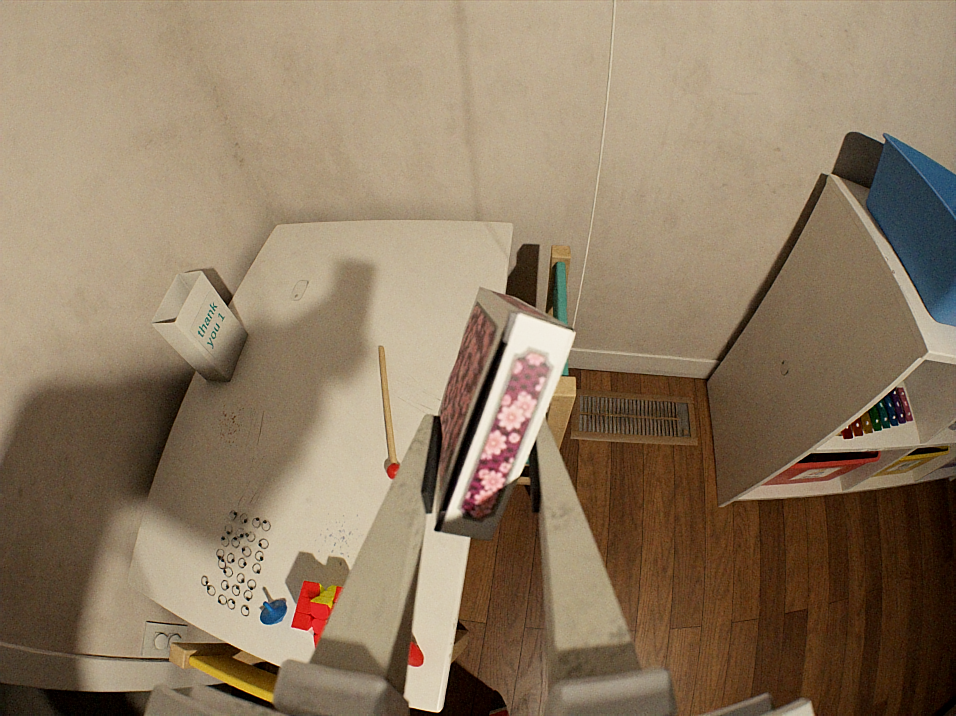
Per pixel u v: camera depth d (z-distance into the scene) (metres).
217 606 0.375
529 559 0.844
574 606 0.071
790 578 0.715
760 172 0.533
